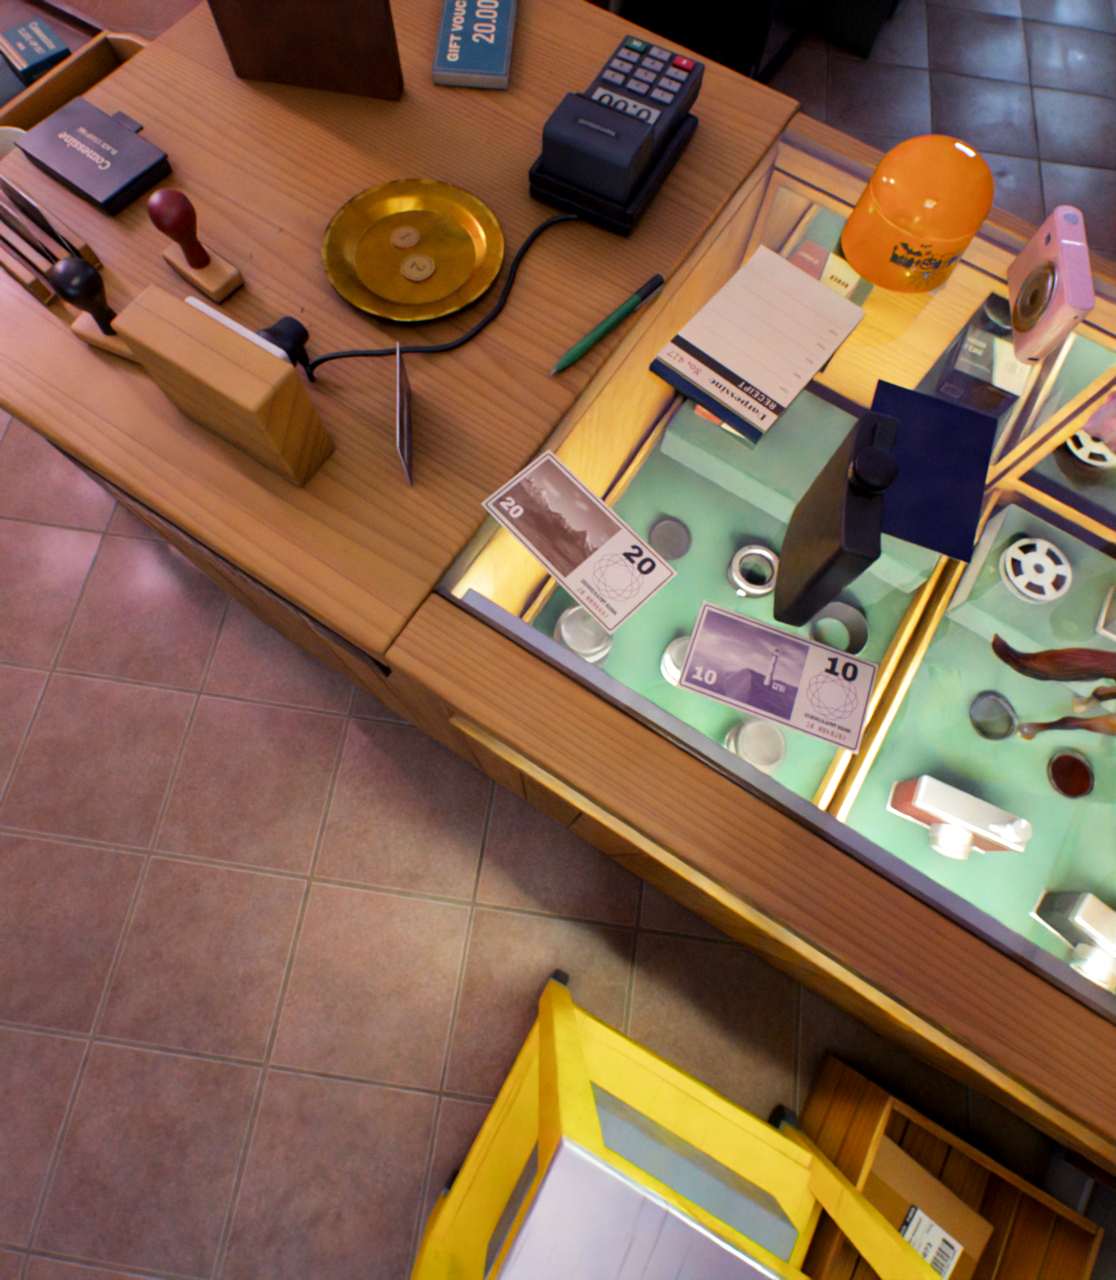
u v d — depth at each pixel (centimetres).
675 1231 48.4
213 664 139.8
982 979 42.5
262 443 46.4
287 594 48.8
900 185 52.9
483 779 135.0
